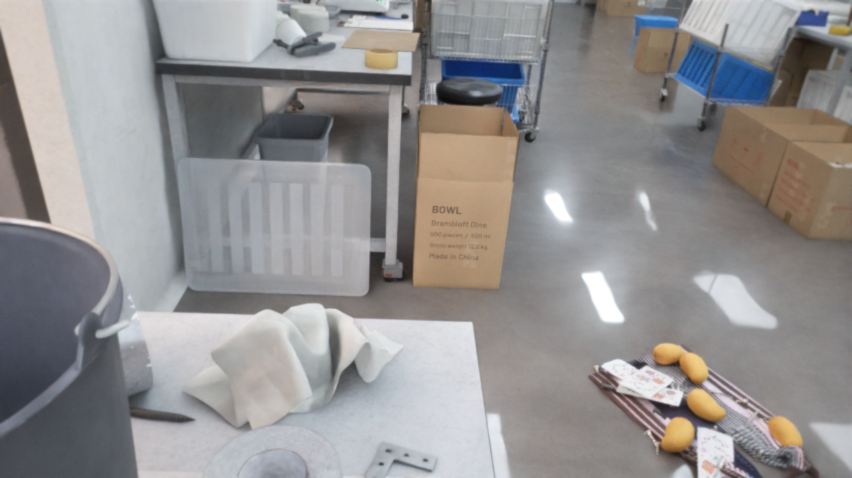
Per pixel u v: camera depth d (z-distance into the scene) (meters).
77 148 1.540
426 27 3.574
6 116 1.682
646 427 1.740
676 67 5.962
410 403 0.705
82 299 0.463
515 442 1.672
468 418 0.689
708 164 3.737
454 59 3.679
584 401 1.830
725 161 3.593
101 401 0.367
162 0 1.863
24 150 1.768
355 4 2.970
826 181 2.757
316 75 1.949
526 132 3.880
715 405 1.749
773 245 2.813
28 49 1.413
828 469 1.645
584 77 5.650
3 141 1.683
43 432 0.318
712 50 4.363
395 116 2.048
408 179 3.272
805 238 2.893
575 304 2.291
